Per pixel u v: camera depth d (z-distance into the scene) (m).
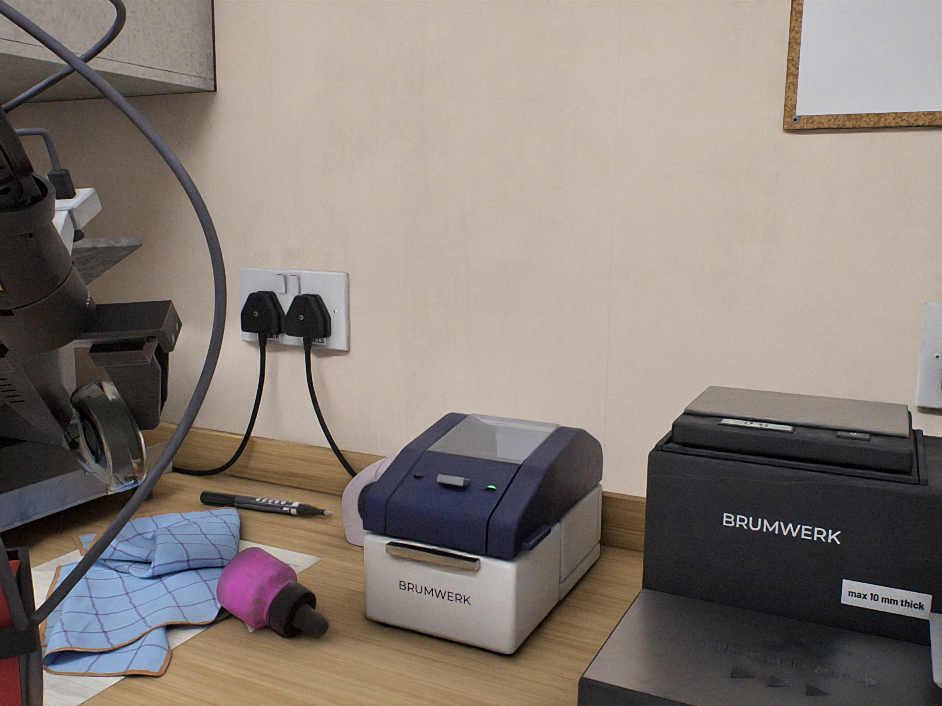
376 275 0.925
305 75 0.930
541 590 0.644
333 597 0.703
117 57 0.858
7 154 0.440
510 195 0.845
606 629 0.654
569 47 0.800
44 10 0.782
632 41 0.774
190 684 0.573
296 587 0.636
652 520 0.601
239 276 1.007
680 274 0.783
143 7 0.882
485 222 0.861
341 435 0.974
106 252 0.888
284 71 0.941
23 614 0.296
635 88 0.778
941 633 0.500
